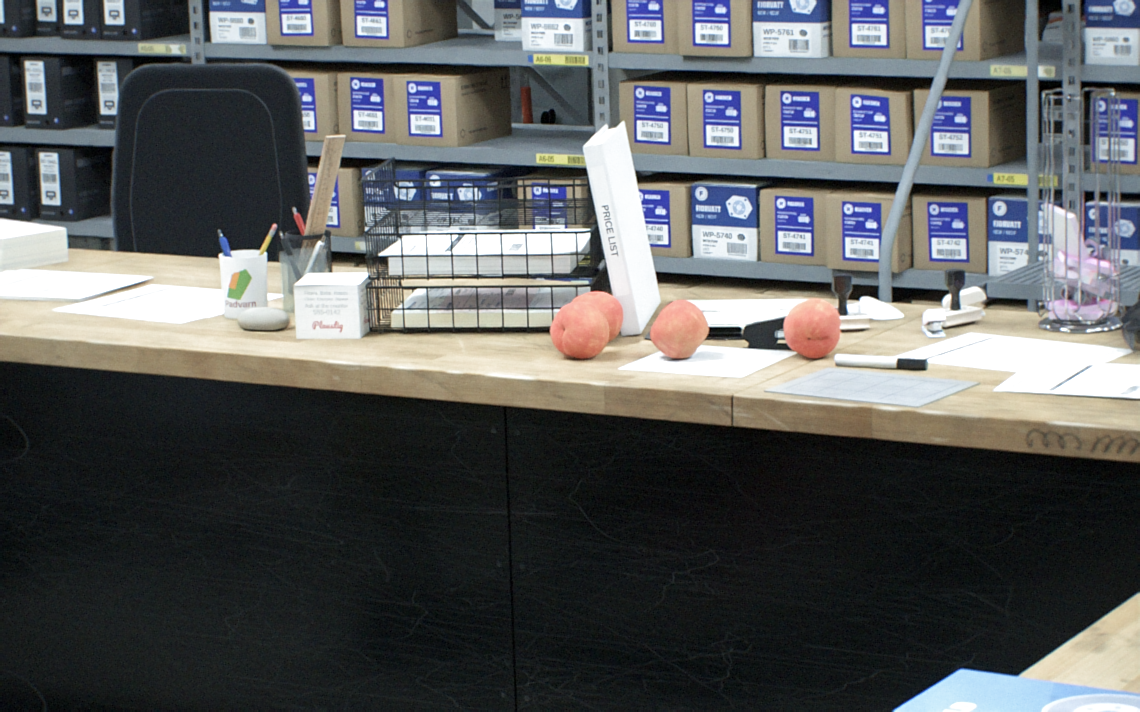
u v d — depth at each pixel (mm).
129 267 5645
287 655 4944
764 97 7229
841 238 7120
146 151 7002
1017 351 4636
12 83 8290
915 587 4374
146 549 5047
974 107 6961
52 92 8199
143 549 5050
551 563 4667
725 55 7184
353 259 7919
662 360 4656
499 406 4662
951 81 7156
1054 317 4795
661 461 4541
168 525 5016
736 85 7218
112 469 5052
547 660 4701
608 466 4587
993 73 6887
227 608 4986
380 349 4815
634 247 4930
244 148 6941
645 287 4969
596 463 4596
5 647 5235
